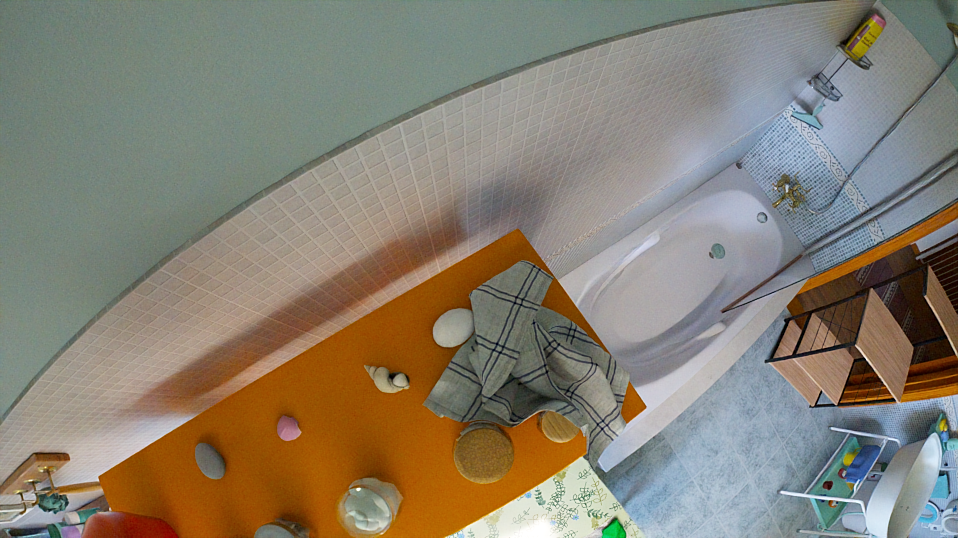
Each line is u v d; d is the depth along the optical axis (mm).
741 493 1767
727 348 1659
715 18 395
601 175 743
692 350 1696
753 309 1693
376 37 222
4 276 131
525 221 730
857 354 2040
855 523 1439
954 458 853
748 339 1673
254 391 409
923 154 855
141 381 372
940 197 553
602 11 308
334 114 263
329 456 389
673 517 1743
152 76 143
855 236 1110
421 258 598
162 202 219
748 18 434
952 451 881
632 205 1219
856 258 1460
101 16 91
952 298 2003
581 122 487
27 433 237
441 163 397
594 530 983
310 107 243
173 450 373
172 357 382
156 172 196
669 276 2123
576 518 999
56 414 271
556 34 312
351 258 464
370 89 262
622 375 421
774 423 1908
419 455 394
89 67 107
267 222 310
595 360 428
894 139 979
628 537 970
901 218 754
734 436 1894
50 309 191
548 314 432
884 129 1008
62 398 264
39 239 147
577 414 336
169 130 180
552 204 731
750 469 1816
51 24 70
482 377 400
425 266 638
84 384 284
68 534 428
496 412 358
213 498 357
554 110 423
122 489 340
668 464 1855
